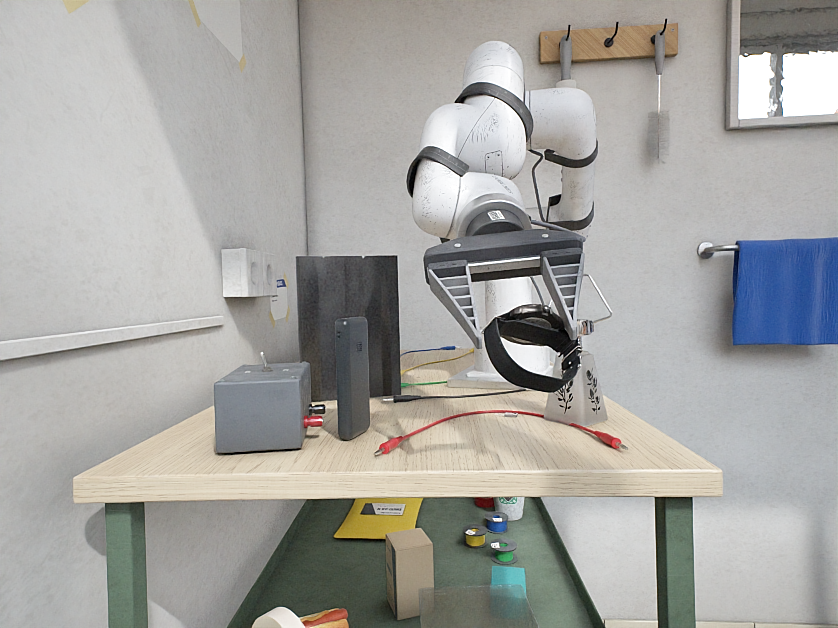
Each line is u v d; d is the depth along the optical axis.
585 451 0.520
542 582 0.927
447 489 0.474
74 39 0.557
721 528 1.488
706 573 1.494
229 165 0.954
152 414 0.681
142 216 0.669
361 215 1.498
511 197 0.543
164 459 0.532
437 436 0.585
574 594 0.890
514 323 0.404
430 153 0.571
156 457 0.540
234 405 0.534
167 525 0.713
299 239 1.422
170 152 0.744
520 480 0.471
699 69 1.444
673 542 0.485
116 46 0.628
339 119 1.490
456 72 1.471
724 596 1.494
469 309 0.429
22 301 0.477
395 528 1.120
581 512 1.503
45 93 0.513
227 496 0.483
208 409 0.759
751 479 1.479
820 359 1.459
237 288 0.909
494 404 0.739
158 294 0.702
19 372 0.471
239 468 0.497
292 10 1.422
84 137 0.566
